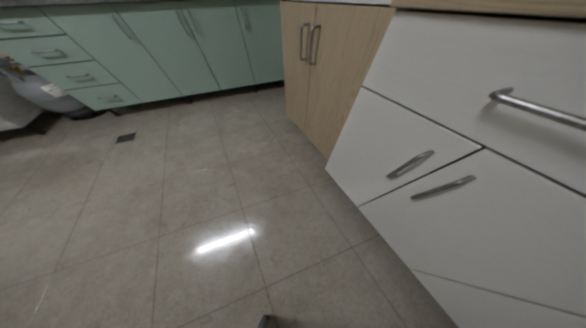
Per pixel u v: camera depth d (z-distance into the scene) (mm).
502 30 178
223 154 1132
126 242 741
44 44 963
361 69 433
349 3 400
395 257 675
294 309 572
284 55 826
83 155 1159
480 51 198
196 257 692
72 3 855
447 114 257
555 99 167
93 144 1243
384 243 713
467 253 330
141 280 641
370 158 479
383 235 605
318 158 1083
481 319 369
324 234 745
